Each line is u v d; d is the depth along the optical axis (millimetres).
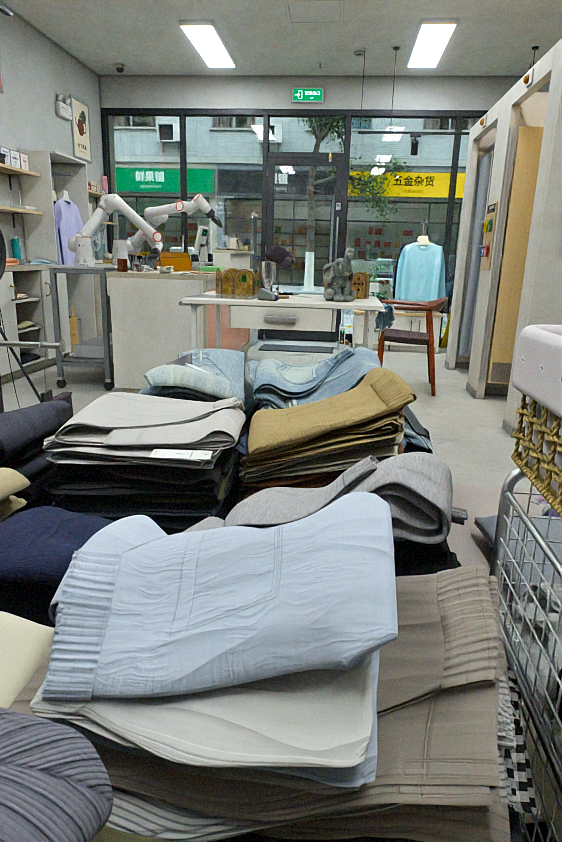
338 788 479
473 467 3105
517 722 564
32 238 5468
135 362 4206
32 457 1226
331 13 4958
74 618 564
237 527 632
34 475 1214
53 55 5833
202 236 5147
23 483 1021
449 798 465
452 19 4990
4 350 4572
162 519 1156
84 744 429
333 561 533
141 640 559
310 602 514
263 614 529
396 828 498
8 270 4567
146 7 4941
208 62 6196
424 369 5823
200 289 4022
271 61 6230
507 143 4143
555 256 3347
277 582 548
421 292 6727
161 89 6871
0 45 4948
